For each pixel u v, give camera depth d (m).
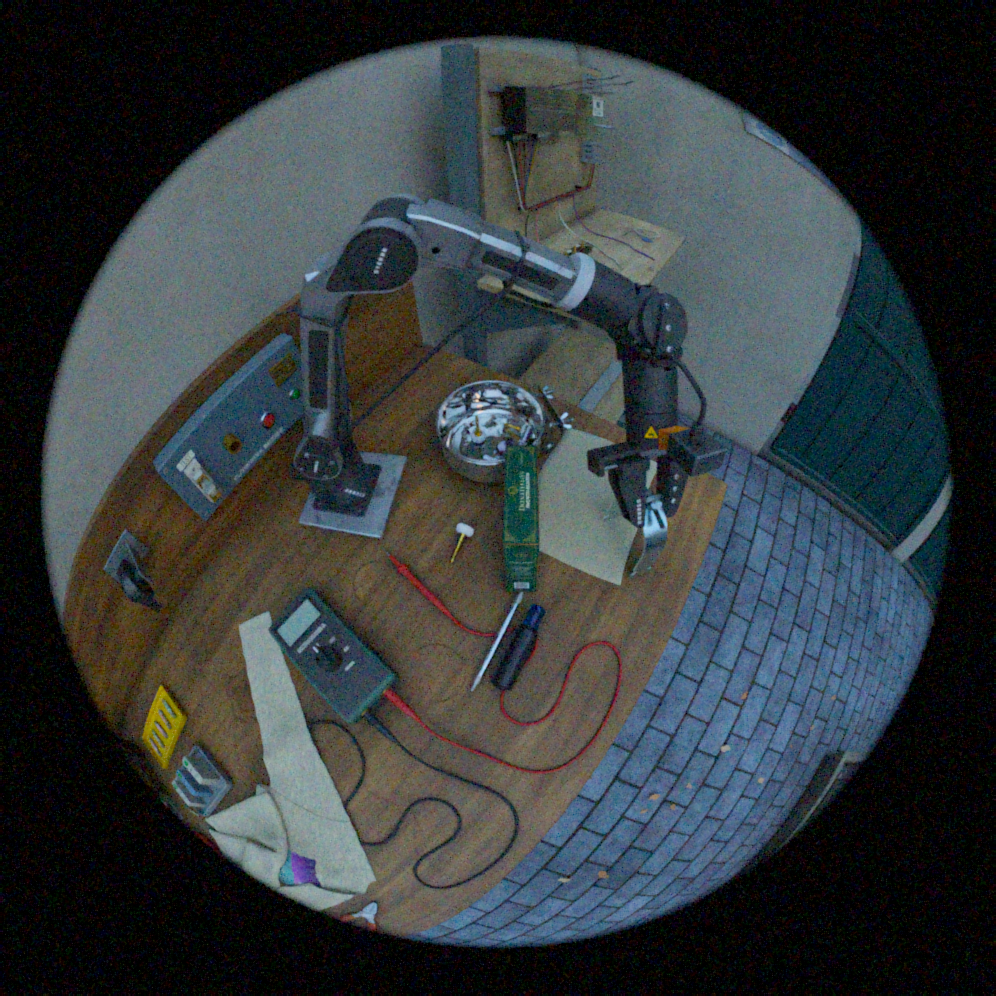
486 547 0.556
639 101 0.707
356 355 0.650
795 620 1.207
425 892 0.289
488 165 0.556
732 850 0.709
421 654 0.479
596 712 0.434
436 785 0.388
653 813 0.902
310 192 0.471
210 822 0.278
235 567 0.539
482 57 0.308
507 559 0.436
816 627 1.176
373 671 0.431
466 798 0.379
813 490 1.556
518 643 0.458
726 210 0.919
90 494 0.349
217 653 0.464
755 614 1.242
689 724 1.062
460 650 0.482
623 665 0.464
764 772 0.901
